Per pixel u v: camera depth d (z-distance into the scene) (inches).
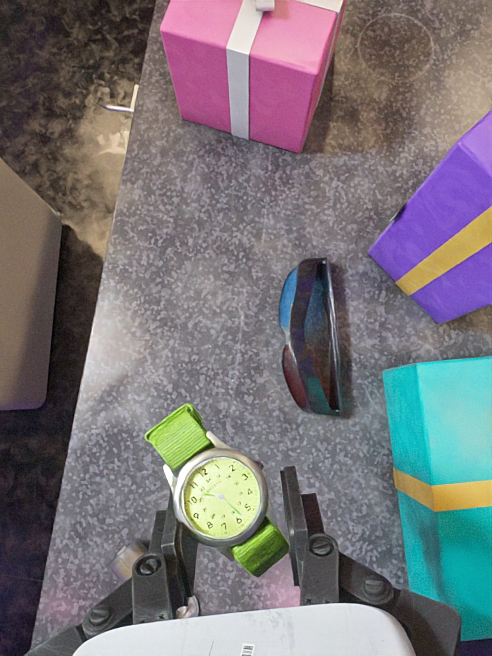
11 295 39.09
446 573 14.26
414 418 15.65
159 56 20.95
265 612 5.87
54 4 53.82
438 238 14.71
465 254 14.14
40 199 43.82
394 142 20.39
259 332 19.26
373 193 20.08
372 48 21.01
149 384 18.97
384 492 18.40
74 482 18.45
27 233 41.48
